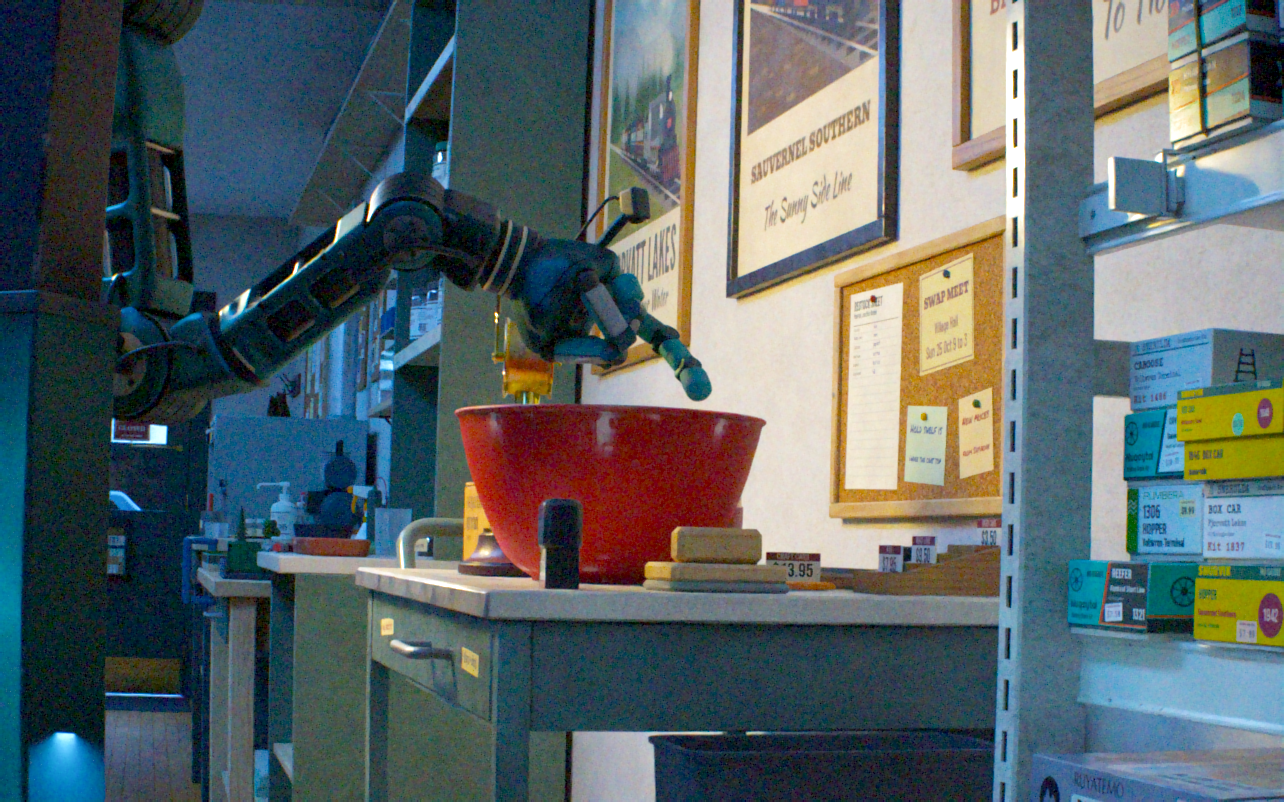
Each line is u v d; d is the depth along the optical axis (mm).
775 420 2382
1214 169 887
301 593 3263
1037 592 1000
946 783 1374
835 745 1474
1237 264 1368
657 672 1460
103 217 1406
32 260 1330
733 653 1477
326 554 3352
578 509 1468
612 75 3268
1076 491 1008
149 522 10185
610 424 1647
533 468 1669
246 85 7292
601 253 1510
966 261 1817
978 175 1818
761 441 2432
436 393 4000
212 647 5078
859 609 1491
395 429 3974
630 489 1662
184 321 1527
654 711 1459
